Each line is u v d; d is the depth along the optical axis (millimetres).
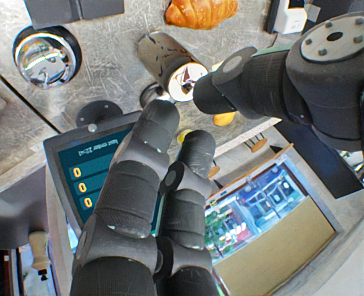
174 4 191
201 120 497
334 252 1583
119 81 272
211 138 94
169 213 69
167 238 60
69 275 160
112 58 233
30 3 107
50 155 176
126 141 68
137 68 270
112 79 262
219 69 69
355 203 1890
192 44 282
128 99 313
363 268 1184
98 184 195
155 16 211
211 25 223
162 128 73
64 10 116
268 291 1636
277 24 290
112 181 55
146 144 69
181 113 428
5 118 192
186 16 200
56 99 229
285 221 2093
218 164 2510
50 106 231
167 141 76
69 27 164
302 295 1422
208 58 326
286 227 2046
